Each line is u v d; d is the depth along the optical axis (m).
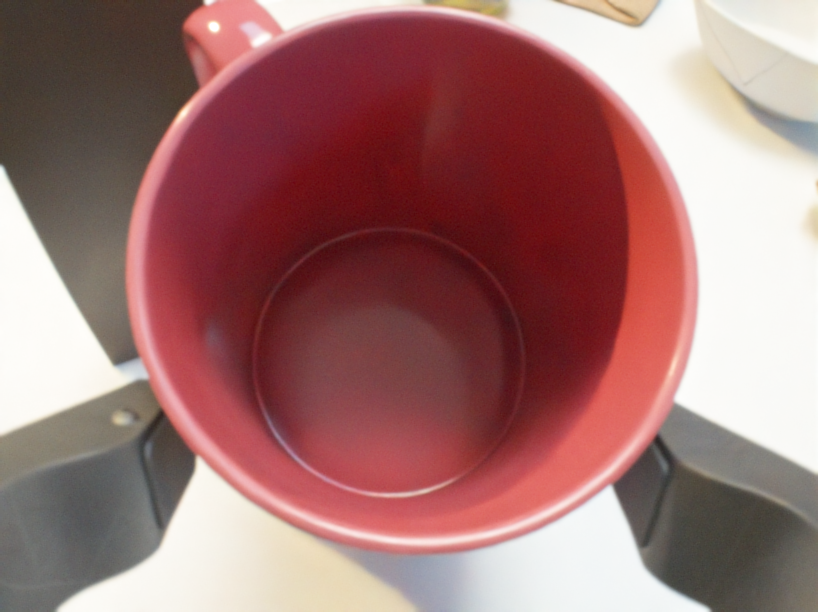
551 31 0.406
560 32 0.405
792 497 0.071
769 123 0.339
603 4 0.428
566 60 0.094
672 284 0.091
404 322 0.177
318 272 0.179
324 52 0.098
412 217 0.176
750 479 0.077
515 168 0.130
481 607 0.182
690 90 0.360
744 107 0.350
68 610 0.179
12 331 0.256
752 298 0.254
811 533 0.065
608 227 0.112
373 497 0.156
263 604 0.184
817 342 0.237
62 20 0.143
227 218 0.119
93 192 0.185
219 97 0.089
